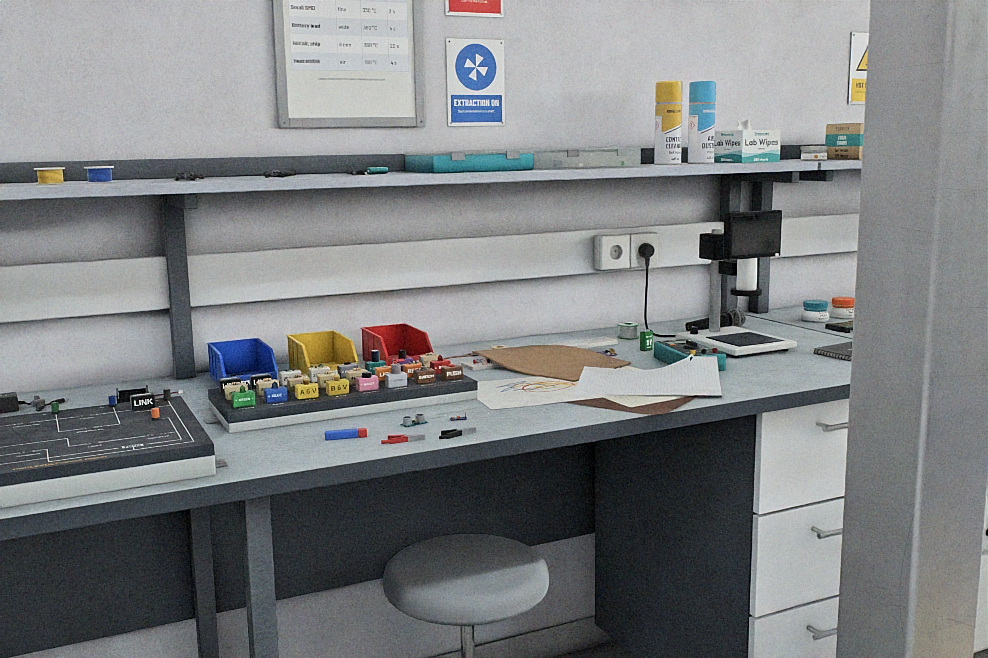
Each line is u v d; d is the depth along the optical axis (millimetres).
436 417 1760
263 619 1549
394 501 2359
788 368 2084
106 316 2049
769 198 2683
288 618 2333
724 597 2075
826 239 2815
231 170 2090
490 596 1817
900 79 562
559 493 2560
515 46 2349
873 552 614
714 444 2056
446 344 2396
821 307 2581
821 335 2421
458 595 1818
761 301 2729
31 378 2006
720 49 2603
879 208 584
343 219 2235
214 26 2050
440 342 2388
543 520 2552
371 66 2201
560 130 2437
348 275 2219
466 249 2335
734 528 2022
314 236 2212
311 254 2175
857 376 612
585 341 2353
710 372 2008
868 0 2793
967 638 617
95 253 2021
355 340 2294
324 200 2209
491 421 1728
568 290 2520
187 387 2011
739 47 2628
